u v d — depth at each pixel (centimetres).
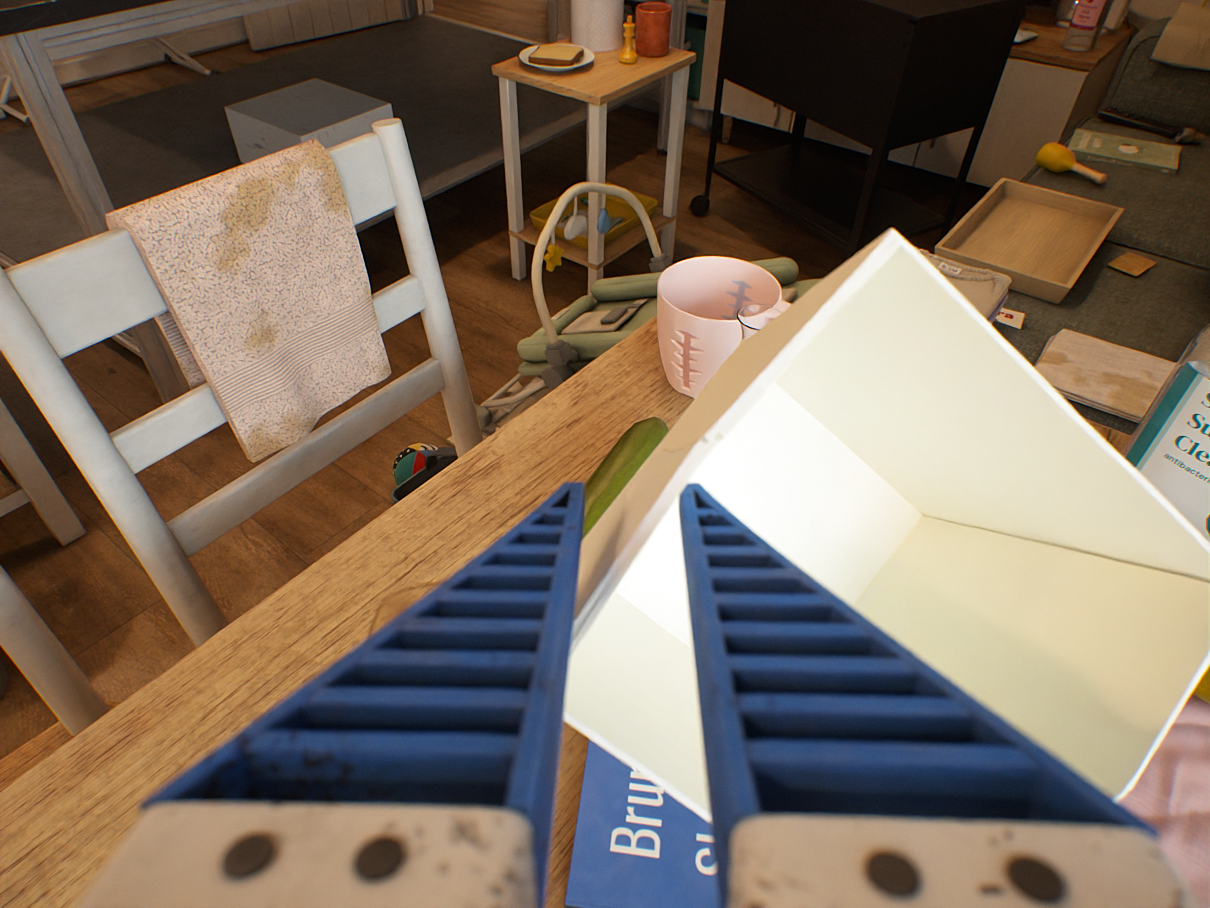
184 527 65.3
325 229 66.0
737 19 203.2
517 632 10.7
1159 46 177.7
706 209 240.9
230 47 360.2
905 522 23.7
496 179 261.6
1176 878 6.8
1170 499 46.8
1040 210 147.4
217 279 60.2
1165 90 182.3
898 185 259.9
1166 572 18.0
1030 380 15.1
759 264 146.7
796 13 186.2
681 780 15.1
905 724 9.0
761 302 59.5
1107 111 181.5
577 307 167.8
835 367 19.3
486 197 251.8
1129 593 18.2
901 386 18.2
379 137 69.0
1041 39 215.3
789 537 22.9
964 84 179.4
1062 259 134.2
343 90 213.3
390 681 10.1
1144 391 80.7
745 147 282.3
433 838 7.3
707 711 10.0
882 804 8.4
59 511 141.6
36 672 65.2
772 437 22.4
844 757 8.2
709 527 13.8
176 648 129.6
